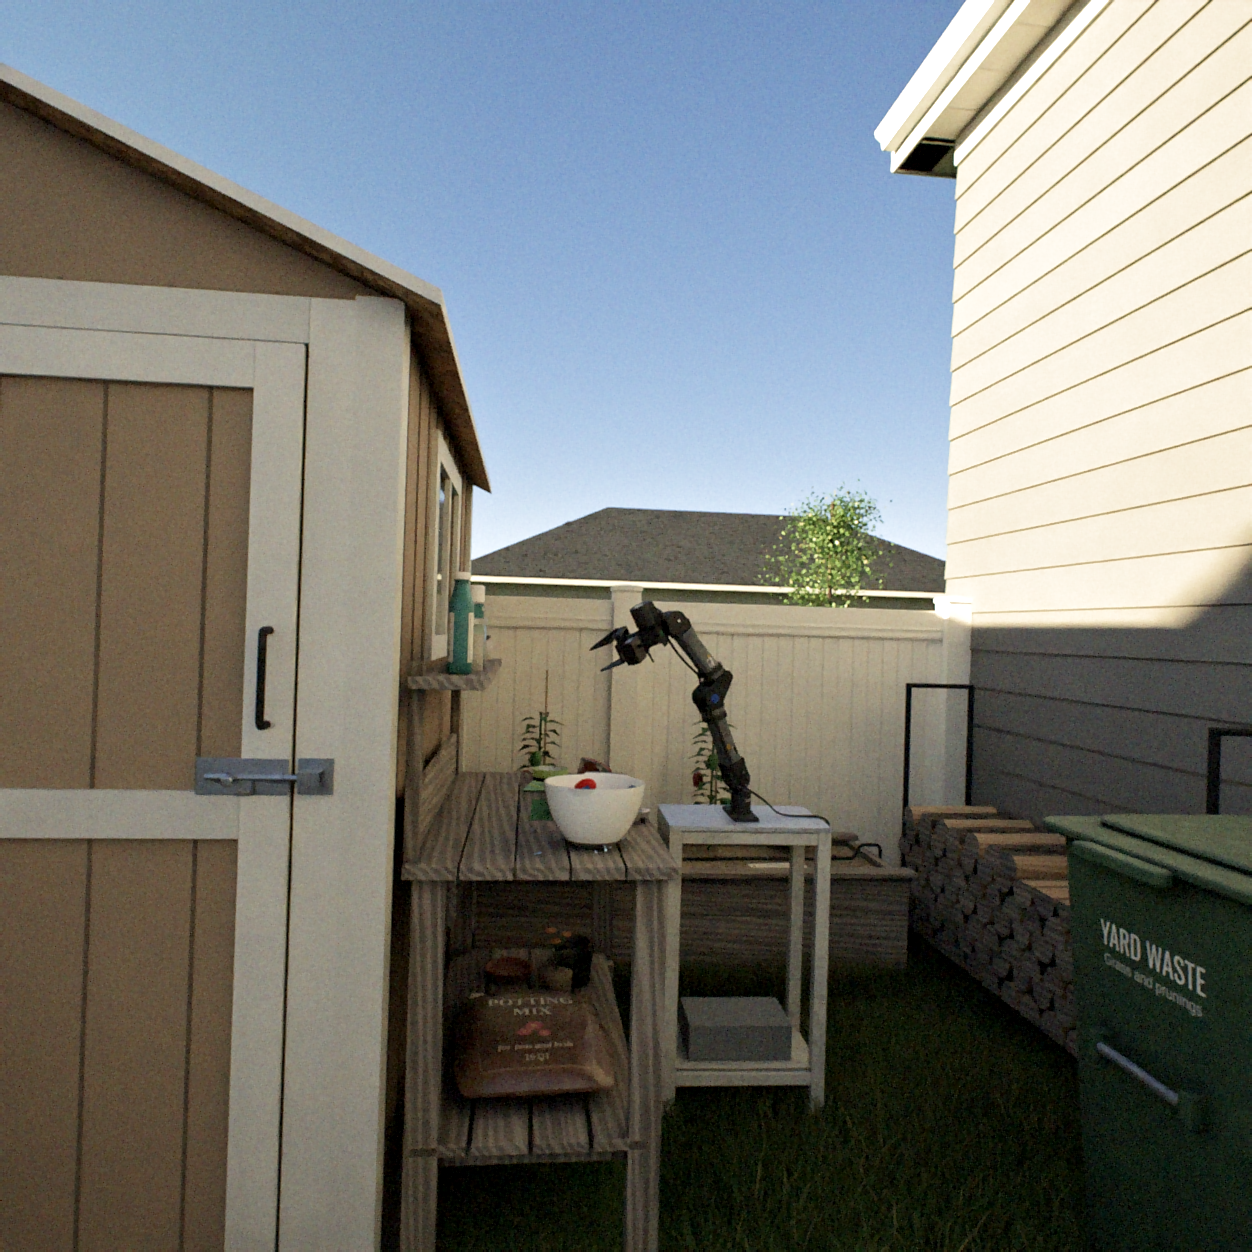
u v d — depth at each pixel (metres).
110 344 1.655
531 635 4.068
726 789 3.825
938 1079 2.596
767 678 4.187
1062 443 3.569
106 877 1.666
